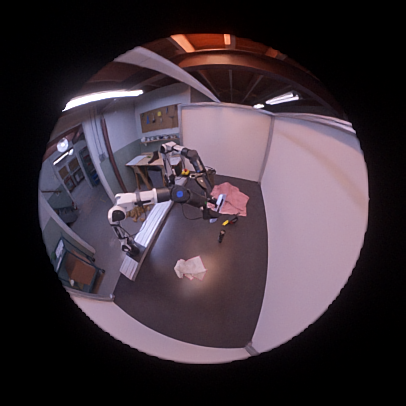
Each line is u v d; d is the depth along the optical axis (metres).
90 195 2.218
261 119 0.691
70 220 1.176
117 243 1.297
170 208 0.888
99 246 1.150
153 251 0.610
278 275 0.352
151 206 1.939
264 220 0.785
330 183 0.164
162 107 1.365
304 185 0.339
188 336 0.190
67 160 1.867
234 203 0.894
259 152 0.933
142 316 0.247
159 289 0.422
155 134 1.824
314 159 0.248
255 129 0.785
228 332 0.208
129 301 0.302
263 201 0.941
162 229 0.741
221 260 0.584
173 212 0.859
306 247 0.244
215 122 0.851
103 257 1.028
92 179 2.305
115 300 0.264
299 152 0.364
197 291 0.437
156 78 0.473
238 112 0.718
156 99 1.246
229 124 0.831
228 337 0.177
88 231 1.299
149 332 0.151
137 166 1.815
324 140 0.158
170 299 0.383
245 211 0.858
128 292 0.350
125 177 1.891
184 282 0.477
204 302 0.382
